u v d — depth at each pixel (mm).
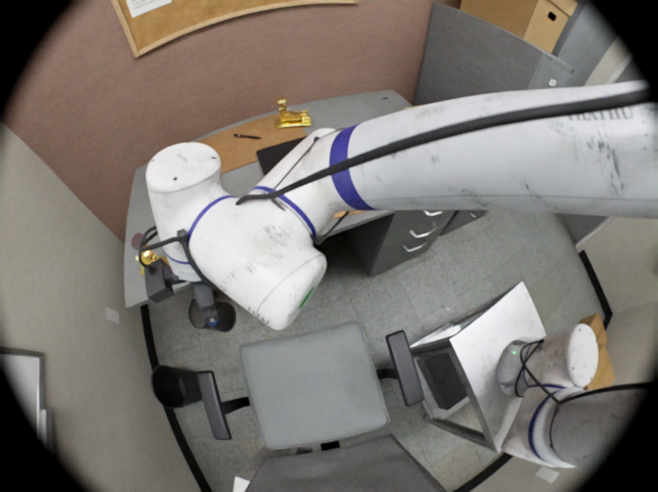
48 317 404
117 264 1061
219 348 1199
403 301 1347
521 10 379
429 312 1312
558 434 156
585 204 91
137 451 495
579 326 305
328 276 1420
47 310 409
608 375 562
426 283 1396
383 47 891
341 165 151
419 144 111
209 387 543
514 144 113
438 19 711
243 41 664
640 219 729
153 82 610
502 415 446
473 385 512
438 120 154
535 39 451
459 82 863
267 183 271
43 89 303
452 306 1323
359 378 749
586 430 110
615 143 56
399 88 1155
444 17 673
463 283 1390
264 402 700
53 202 543
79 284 654
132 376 791
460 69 808
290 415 675
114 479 312
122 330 894
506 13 440
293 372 758
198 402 1024
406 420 1013
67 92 377
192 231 238
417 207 214
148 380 910
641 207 56
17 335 258
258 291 225
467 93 856
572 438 126
